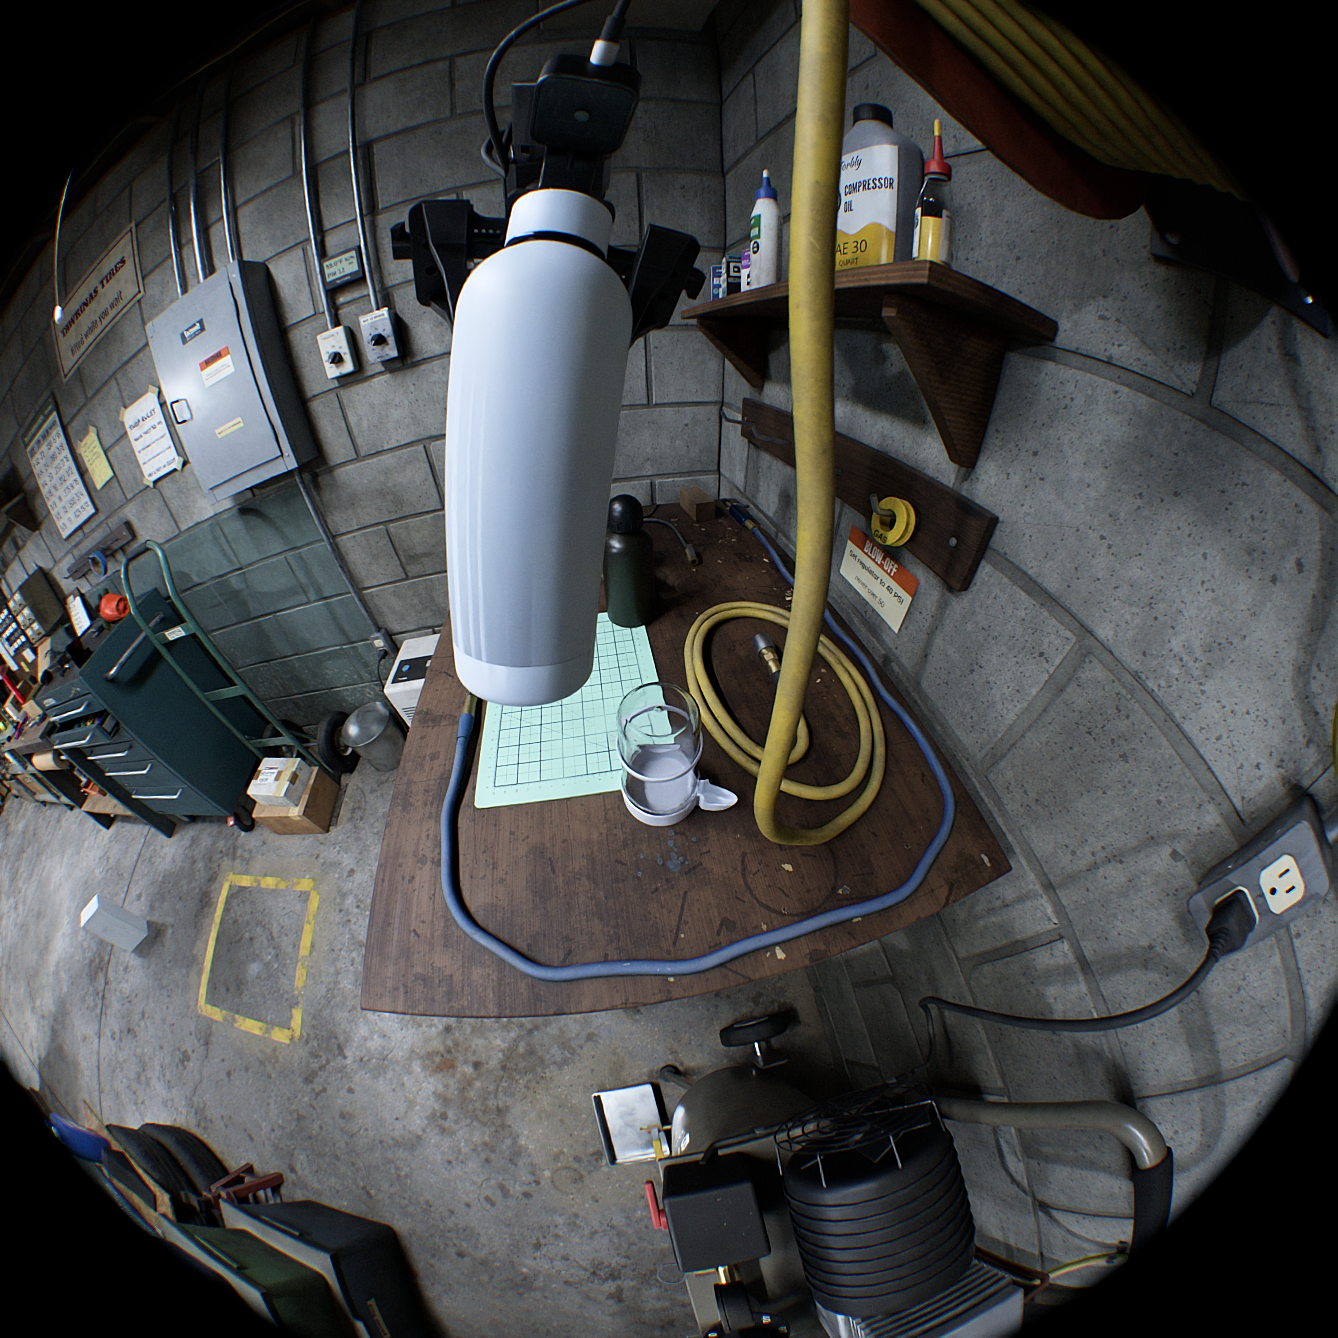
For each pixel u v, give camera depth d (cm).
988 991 30.1
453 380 11.1
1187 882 11.2
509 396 10.8
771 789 19.8
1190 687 13.1
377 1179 39.1
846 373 45.0
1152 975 11.5
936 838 31.3
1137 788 17.3
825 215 6.2
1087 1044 14.8
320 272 47.7
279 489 81.9
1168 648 14.8
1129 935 15.1
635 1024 81.8
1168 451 11.6
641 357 83.0
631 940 28.3
